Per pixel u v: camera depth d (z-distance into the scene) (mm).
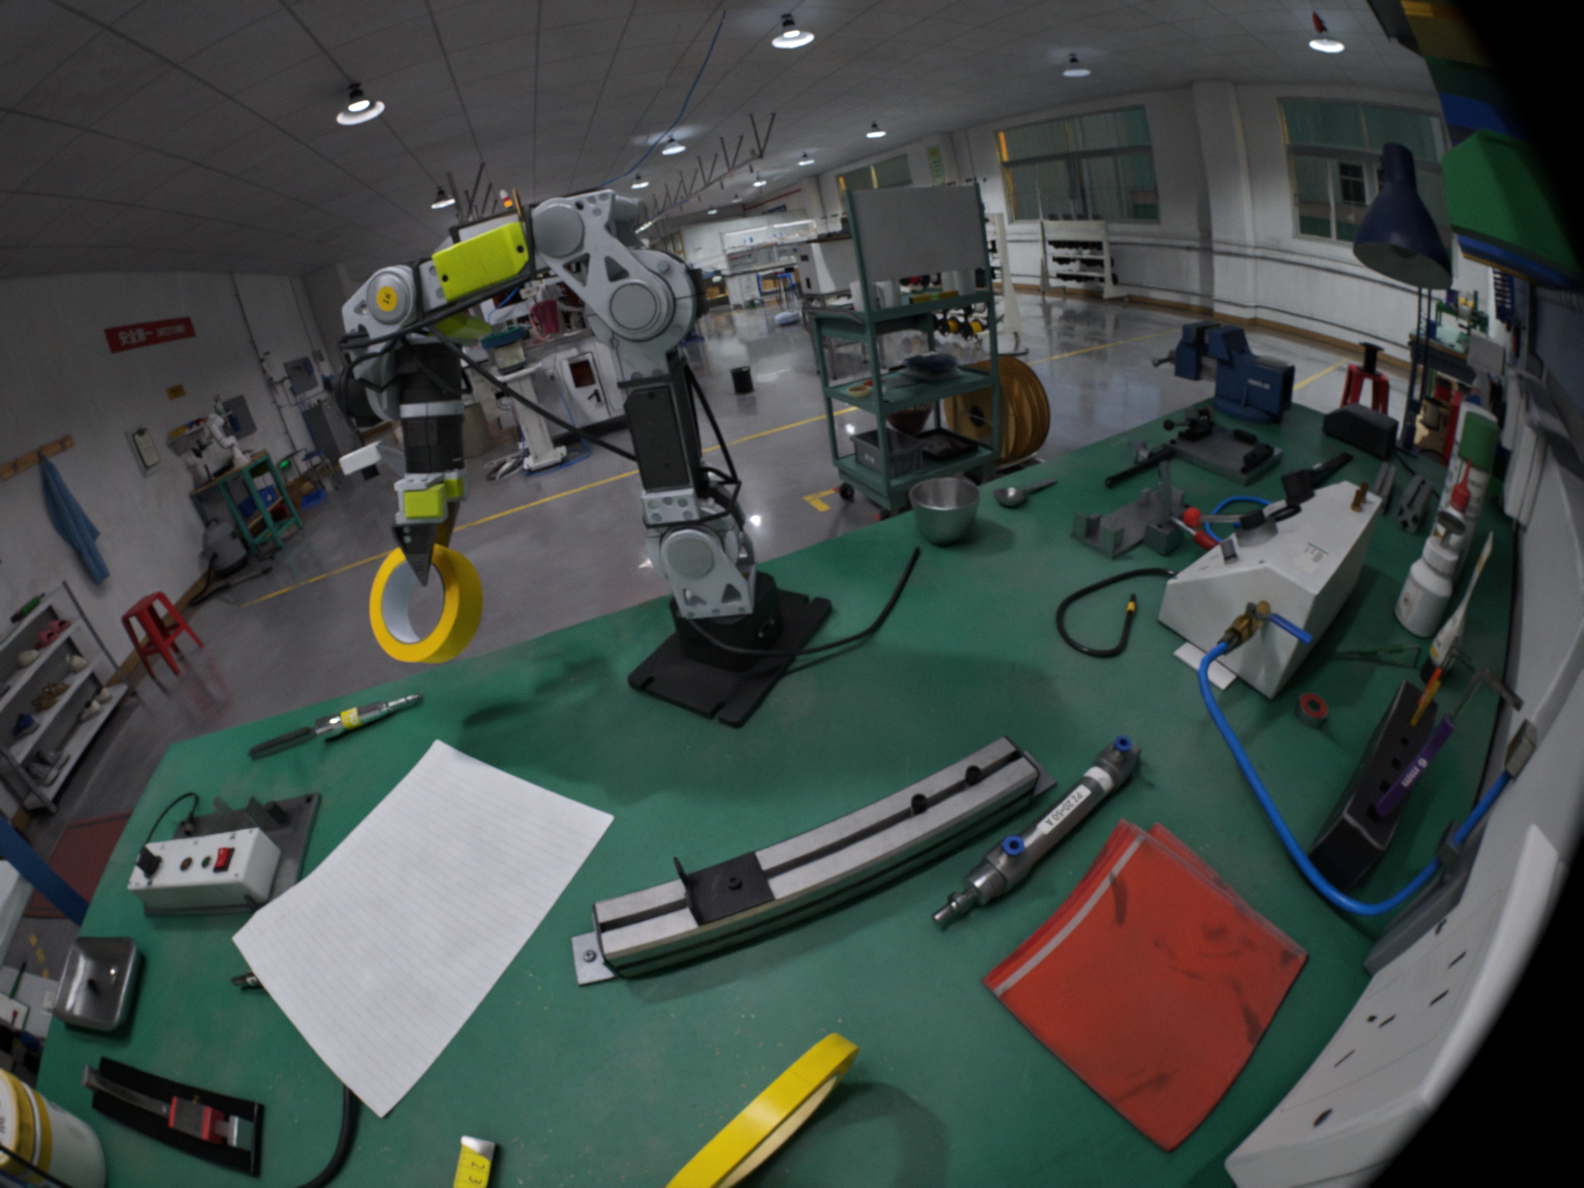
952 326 5025
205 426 3726
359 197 4758
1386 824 111
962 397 2382
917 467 2211
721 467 3258
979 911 254
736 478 479
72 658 2045
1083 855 257
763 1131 119
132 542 3019
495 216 3544
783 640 512
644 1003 254
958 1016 203
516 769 450
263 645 2584
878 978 238
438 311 414
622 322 360
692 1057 220
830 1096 184
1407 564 276
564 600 2316
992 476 2318
